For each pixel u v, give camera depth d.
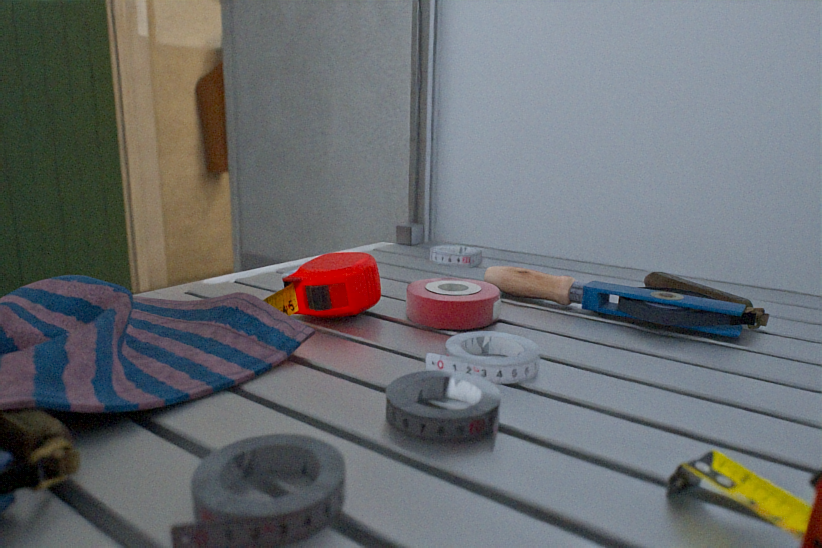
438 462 0.291
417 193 0.859
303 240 2.332
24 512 0.248
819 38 0.577
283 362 0.412
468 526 0.245
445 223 0.867
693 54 0.642
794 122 0.600
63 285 0.431
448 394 0.361
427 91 0.811
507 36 0.762
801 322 0.524
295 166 2.286
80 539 0.233
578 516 0.252
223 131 3.483
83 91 2.835
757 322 0.495
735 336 0.469
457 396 0.359
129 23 3.016
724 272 0.662
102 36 2.854
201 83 3.383
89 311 0.422
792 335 0.490
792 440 0.319
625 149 0.701
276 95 2.280
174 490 0.265
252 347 0.417
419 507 0.256
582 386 0.382
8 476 0.244
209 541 0.225
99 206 2.976
